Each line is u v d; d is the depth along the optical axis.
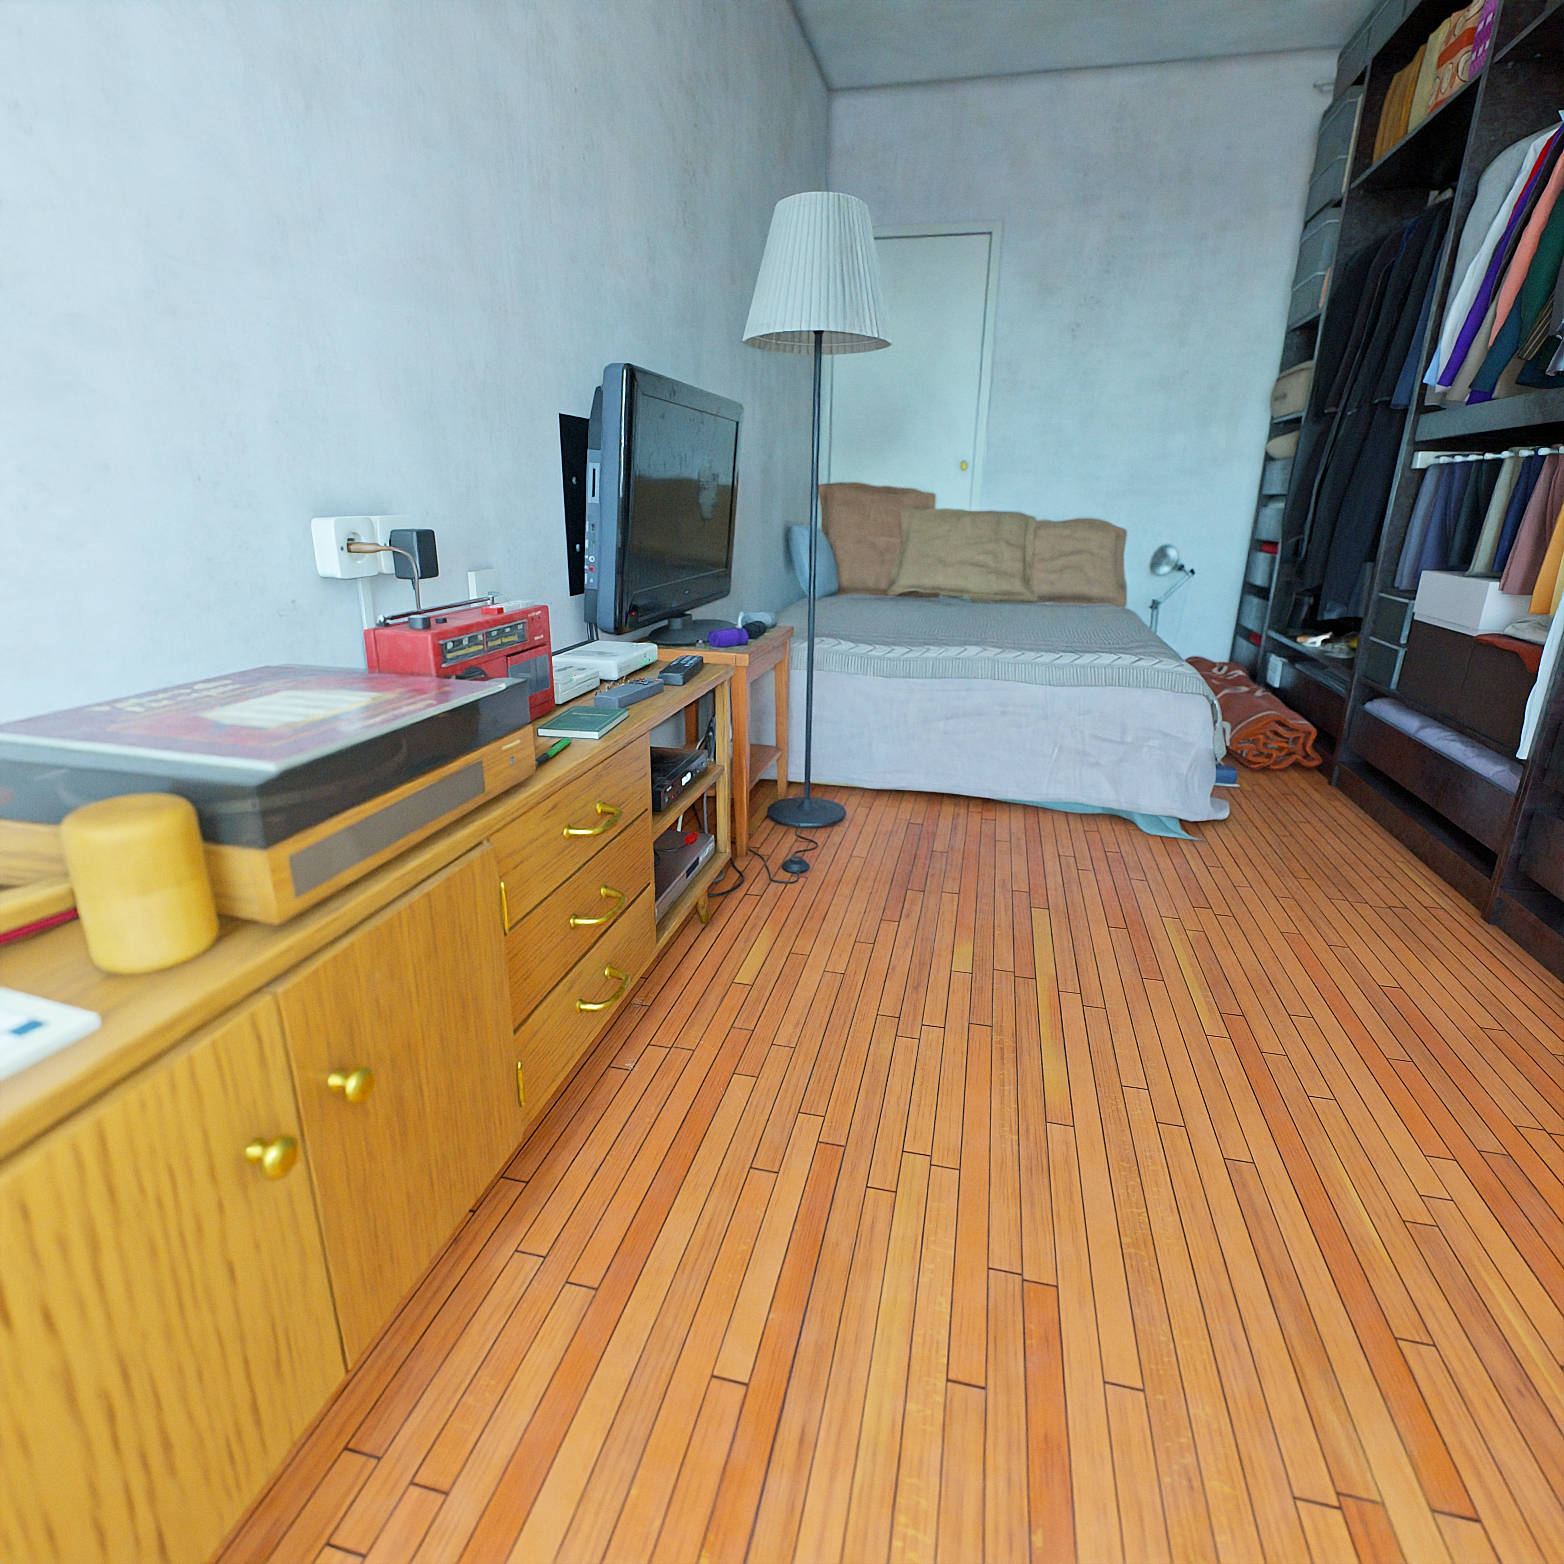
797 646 2.679
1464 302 2.276
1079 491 4.150
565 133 1.734
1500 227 2.207
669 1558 0.763
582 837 1.164
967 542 4.058
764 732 2.729
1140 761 2.442
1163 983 1.682
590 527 1.882
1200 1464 0.844
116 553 0.922
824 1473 0.831
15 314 0.810
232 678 0.957
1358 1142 1.272
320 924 0.699
